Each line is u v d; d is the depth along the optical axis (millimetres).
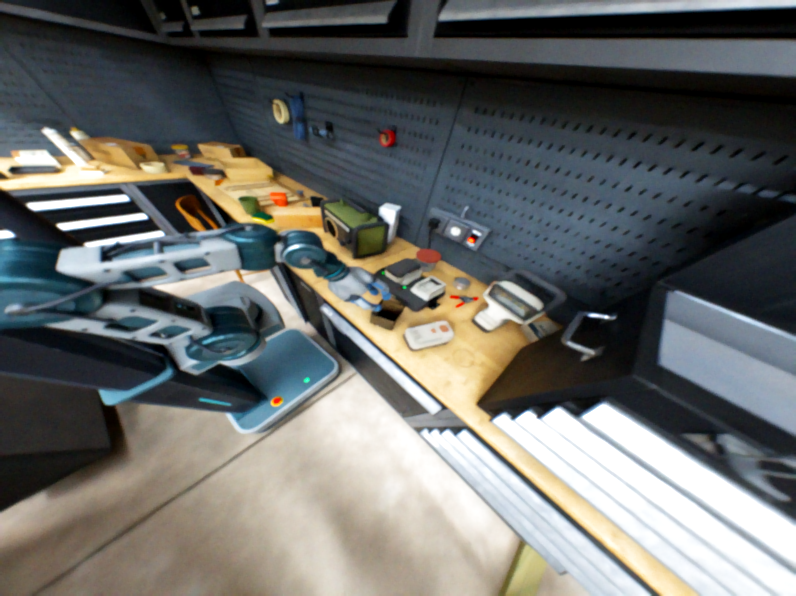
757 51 225
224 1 715
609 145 451
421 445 1130
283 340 1246
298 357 1180
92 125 1320
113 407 1090
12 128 1175
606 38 280
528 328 688
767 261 298
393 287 756
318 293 825
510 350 651
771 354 320
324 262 391
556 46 310
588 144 470
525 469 436
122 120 1374
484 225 742
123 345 439
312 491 953
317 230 1045
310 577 786
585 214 541
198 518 857
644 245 501
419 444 1132
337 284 451
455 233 782
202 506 881
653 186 442
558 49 310
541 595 820
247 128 1552
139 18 1084
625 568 412
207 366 589
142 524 829
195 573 763
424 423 863
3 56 1036
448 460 846
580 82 427
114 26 1060
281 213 968
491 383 564
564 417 313
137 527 822
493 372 589
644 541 334
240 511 884
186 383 562
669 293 358
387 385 936
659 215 459
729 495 212
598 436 296
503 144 574
